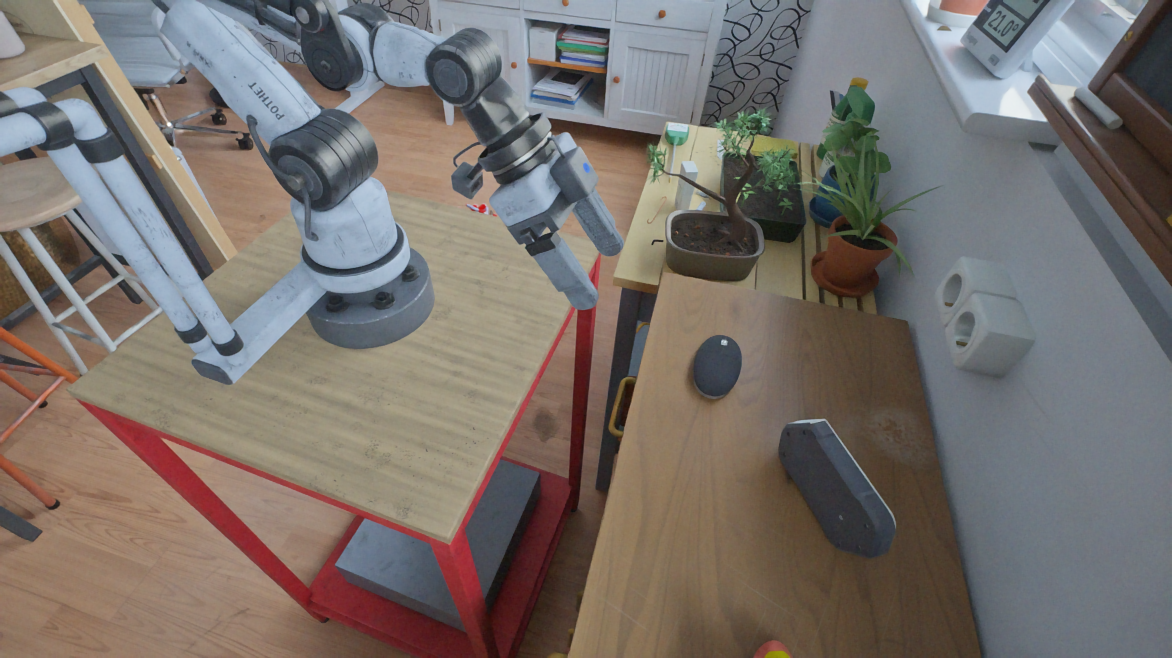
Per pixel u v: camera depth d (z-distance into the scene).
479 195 2.493
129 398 0.594
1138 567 0.367
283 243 0.789
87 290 1.986
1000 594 0.489
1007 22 0.639
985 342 0.531
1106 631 0.380
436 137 2.861
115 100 1.369
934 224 0.782
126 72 2.185
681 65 2.426
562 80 2.774
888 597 0.512
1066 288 0.492
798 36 2.604
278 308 0.574
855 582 0.520
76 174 0.387
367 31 0.431
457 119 3.011
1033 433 0.493
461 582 0.587
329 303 0.629
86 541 1.362
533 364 0.644
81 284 2.008
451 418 0.588
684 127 1.248
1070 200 0.520
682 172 0.997
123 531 1.382
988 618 0.498
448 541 0.505
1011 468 0.511
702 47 2.344
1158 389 0.382
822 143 1.188
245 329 0.551
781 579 0.520
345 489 0.528
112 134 0.361
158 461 0.709
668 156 1.198
